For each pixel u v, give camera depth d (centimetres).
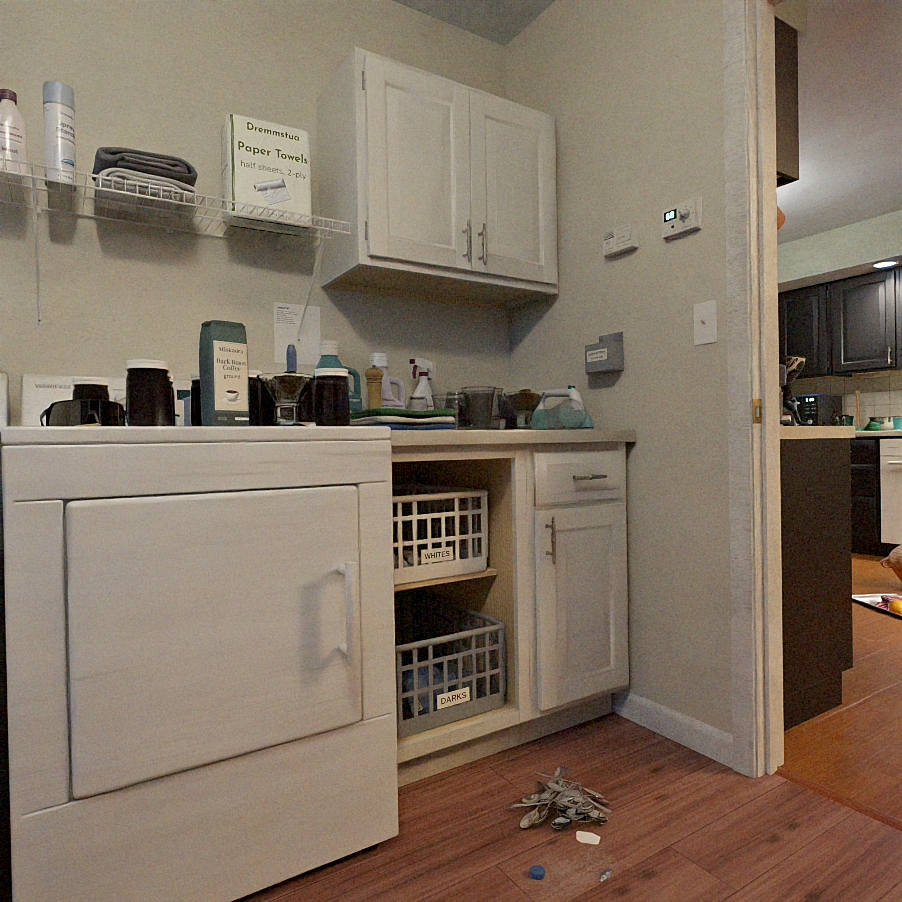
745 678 160.7
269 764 119.0
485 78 238.2
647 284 186.7
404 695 154.9
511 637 175.9
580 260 210.3
